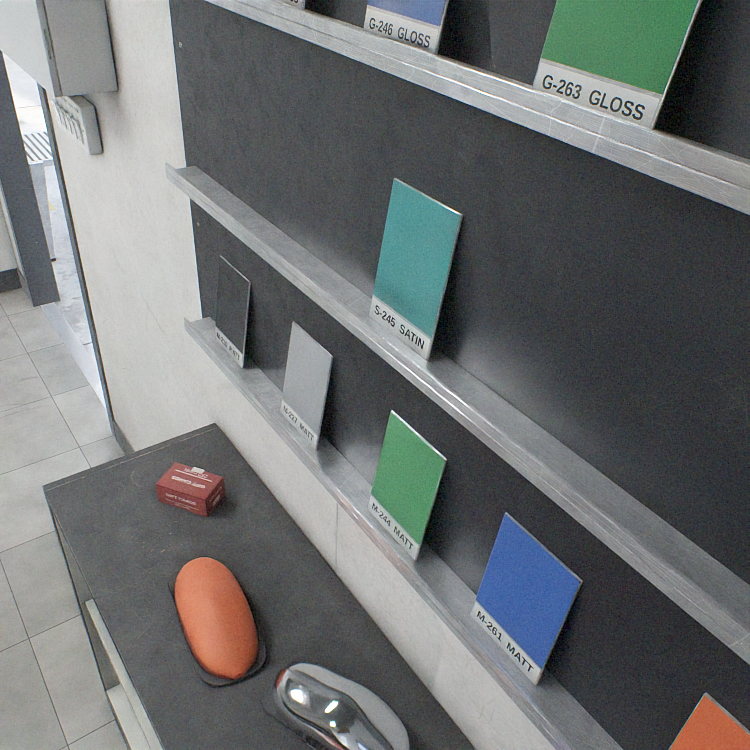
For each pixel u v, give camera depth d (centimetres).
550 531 66.7
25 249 299.2
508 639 74.3
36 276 307.6
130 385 204.3
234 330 113.3
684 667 58.0
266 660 104.8
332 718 92.4
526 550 69.7
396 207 69.8
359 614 112.0
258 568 118.1
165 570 116.8
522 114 48.0
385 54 57.7
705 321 46.9
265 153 90.2
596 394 56.8
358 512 88.7
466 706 95.0
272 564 118.9
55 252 356.4
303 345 96.8
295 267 82.5
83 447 243.7
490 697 88.9
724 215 43.7
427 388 67.5
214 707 98.7
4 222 308.7
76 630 187.4
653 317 50.2
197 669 102.4
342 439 97.3
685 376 49.5
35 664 179.1
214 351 115.2
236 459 138.9
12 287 324.0
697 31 41.6
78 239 201.6
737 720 55.0
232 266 110.0
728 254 44.2
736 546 50.3
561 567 66.4
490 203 60.0
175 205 127.8
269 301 103.1
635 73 43.0
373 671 104.3
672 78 41.4
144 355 180.1
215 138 101.2
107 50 129.1
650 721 63.4
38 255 303.6
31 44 129.8
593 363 56.0
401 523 85.3
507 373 64.9
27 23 127.6
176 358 157.3
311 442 99.6
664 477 53.7
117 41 126.5
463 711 96.1
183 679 101.7
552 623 68.7
